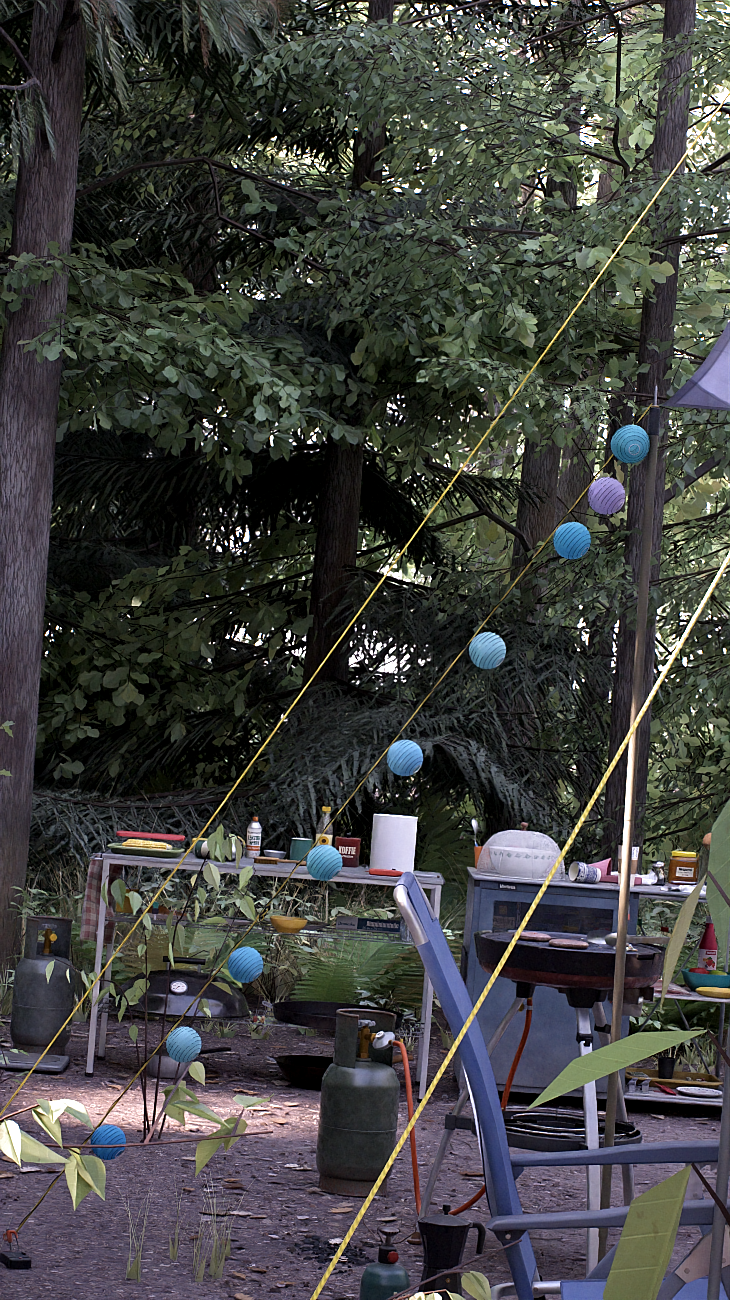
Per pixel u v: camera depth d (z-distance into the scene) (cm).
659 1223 117.0
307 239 1132.4
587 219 1167.9
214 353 1199.3
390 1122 757.0
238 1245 672.9
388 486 1464.1
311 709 1369.5
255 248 1487.6
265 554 1532.4
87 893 965.2
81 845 1281.6
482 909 957.3
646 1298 117.8
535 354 1210.5
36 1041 978.8
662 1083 978.7
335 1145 753.8
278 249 1187.9
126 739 1607.4
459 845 1501.2
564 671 1340.5
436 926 466.9
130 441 1768.8
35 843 1310.3
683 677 1372.2
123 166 1665.3
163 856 950.9
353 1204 738.6
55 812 1239.8
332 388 1309.9
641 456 583.4
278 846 1359.6
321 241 1126.6
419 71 1129.6
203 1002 833.8
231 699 1441.8
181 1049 626.4
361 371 1302.0
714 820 1539.8
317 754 1339.3
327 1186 756.7
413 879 457.5
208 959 1148.7
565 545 590.5
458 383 1179.3
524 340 1164.9
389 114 1126.9
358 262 1150.5
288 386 1138.5
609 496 587.0
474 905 957.7
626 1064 119.7
